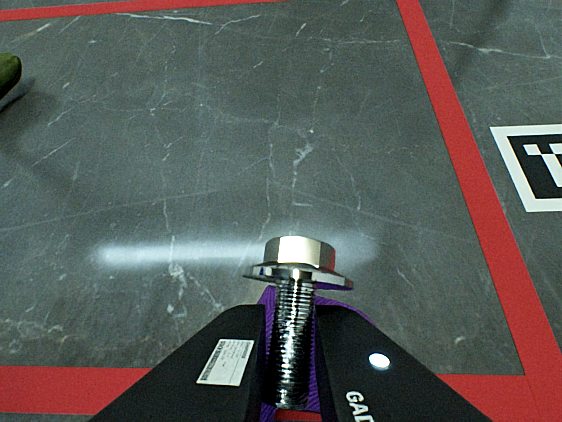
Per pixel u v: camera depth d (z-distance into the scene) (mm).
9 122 300
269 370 90
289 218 232
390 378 66
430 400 60
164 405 59
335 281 85
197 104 296
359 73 303
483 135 258
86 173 265
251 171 255
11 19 389
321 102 288
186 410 58
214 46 338
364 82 297
